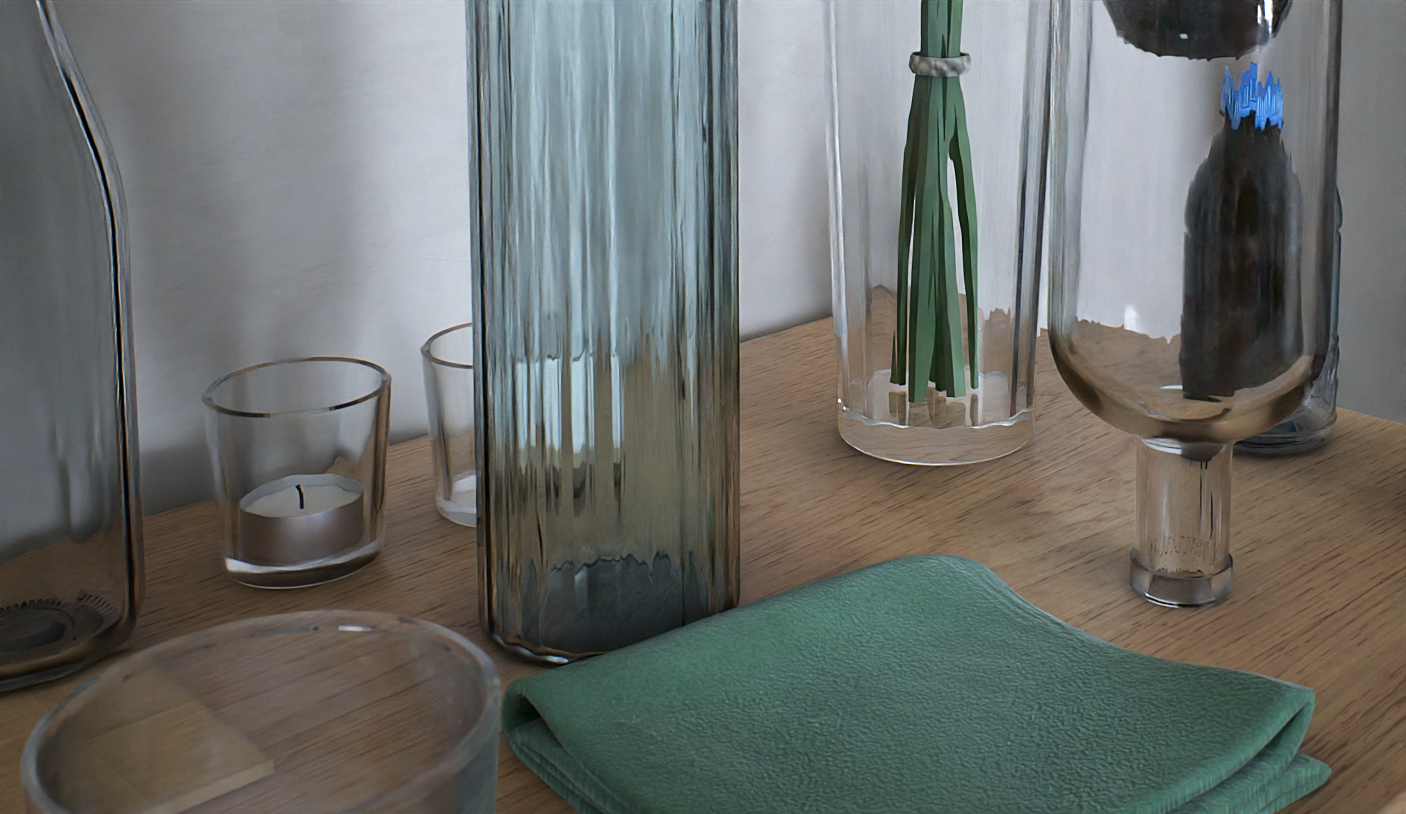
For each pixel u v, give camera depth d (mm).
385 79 720
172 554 606
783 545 618
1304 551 618
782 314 897
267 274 690
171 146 657
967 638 526
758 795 441
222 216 674
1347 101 1304
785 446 711
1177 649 546
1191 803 445
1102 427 736
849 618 528
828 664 508
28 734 482
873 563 605
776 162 885
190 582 585
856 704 488
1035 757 462
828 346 839
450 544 616
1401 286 1392
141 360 656
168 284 661
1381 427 739
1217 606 575
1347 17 1293
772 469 687
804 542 621
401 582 587
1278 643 551
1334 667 536
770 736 471
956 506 653
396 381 736
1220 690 484
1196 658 541
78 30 629
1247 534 631
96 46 634
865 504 654
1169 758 459
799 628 519
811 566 602
